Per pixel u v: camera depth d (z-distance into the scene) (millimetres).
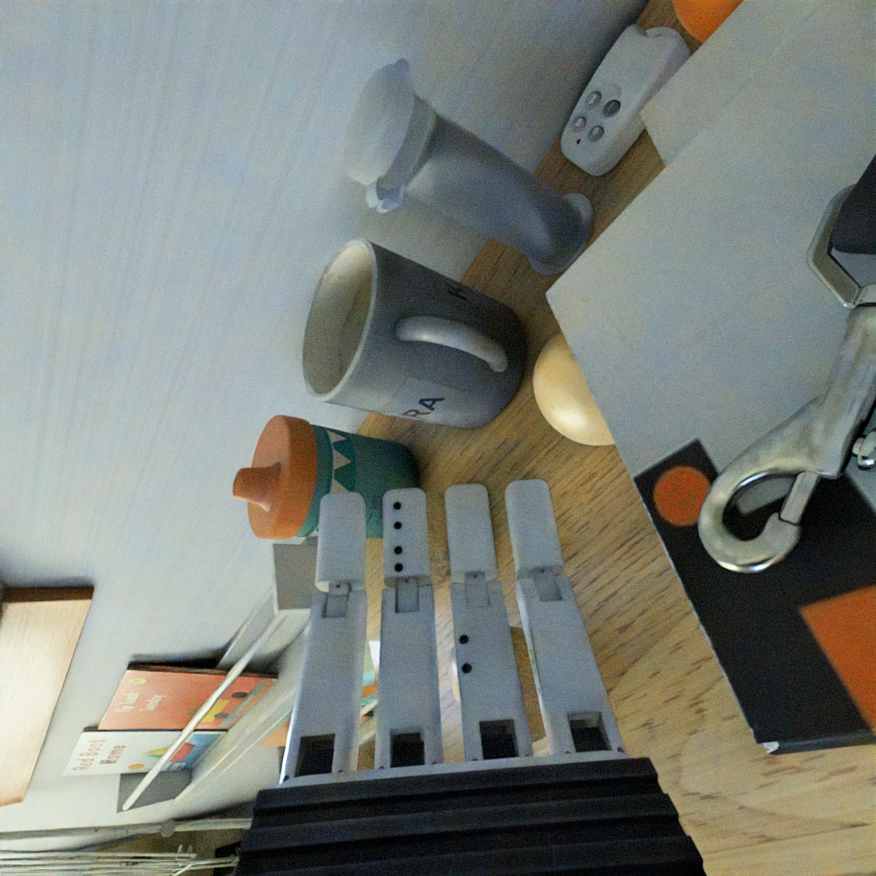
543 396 201
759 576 113
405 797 89
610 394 153
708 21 180
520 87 275
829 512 104
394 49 247
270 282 322
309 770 108
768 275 122
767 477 110
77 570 501
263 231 296
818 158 118
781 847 151
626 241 158
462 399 259
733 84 154
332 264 265
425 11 239
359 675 128
